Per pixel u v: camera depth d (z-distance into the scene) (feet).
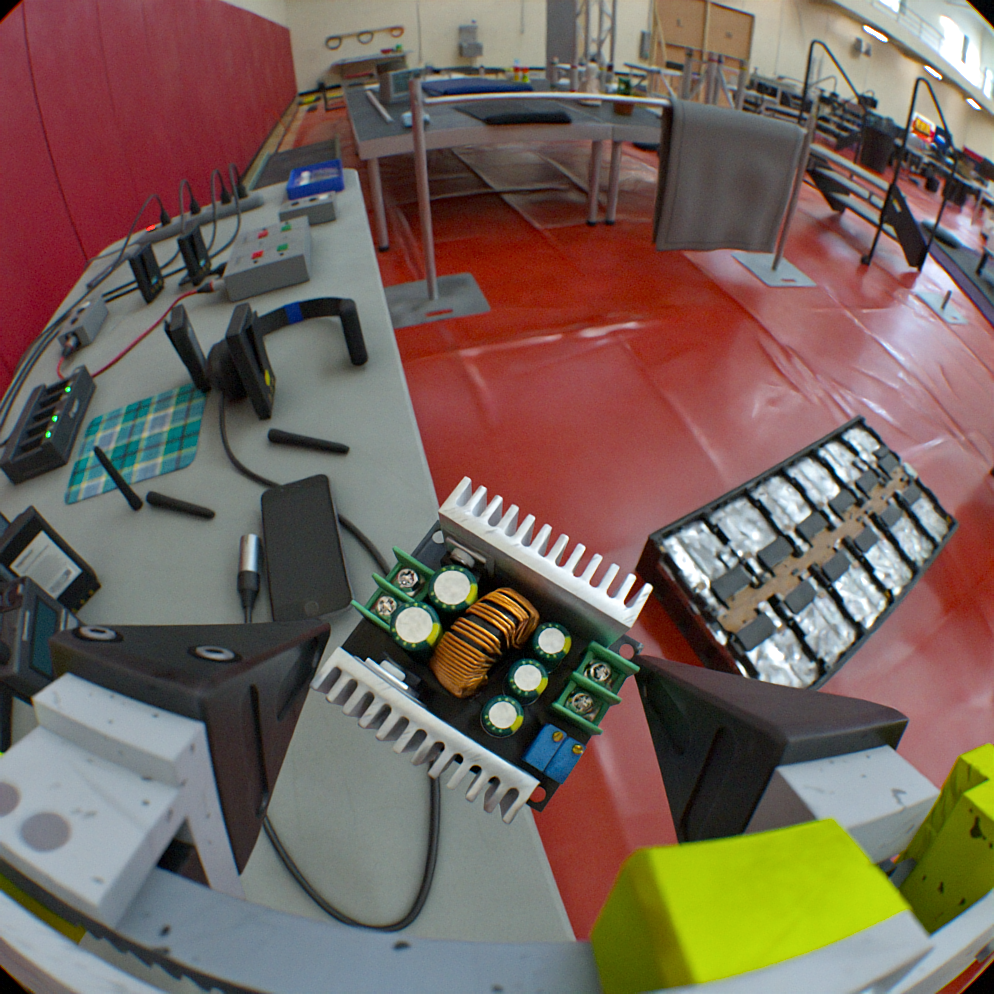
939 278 8.744
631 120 6.992
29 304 2.757
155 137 5.191
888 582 3.314
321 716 1.066
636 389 5.360
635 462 4.719
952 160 27.513
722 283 6.992
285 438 1.563
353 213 2.866
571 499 4.465
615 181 7.490
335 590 1.204
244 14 10.012
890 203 7.054
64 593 1.125
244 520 1.409
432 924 0.773
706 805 0.211
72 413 1.653
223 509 1.435
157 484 1.503
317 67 26.679
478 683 0.319
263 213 3.070
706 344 5.926
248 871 0.814
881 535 3.592
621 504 4.424
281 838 0.876
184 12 5.135
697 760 0.230
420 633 0.312
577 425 5.021
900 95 32.846
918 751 2.766
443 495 4.512
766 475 3.942
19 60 1.518
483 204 8.849
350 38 25.494
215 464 1.551
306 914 0.765
